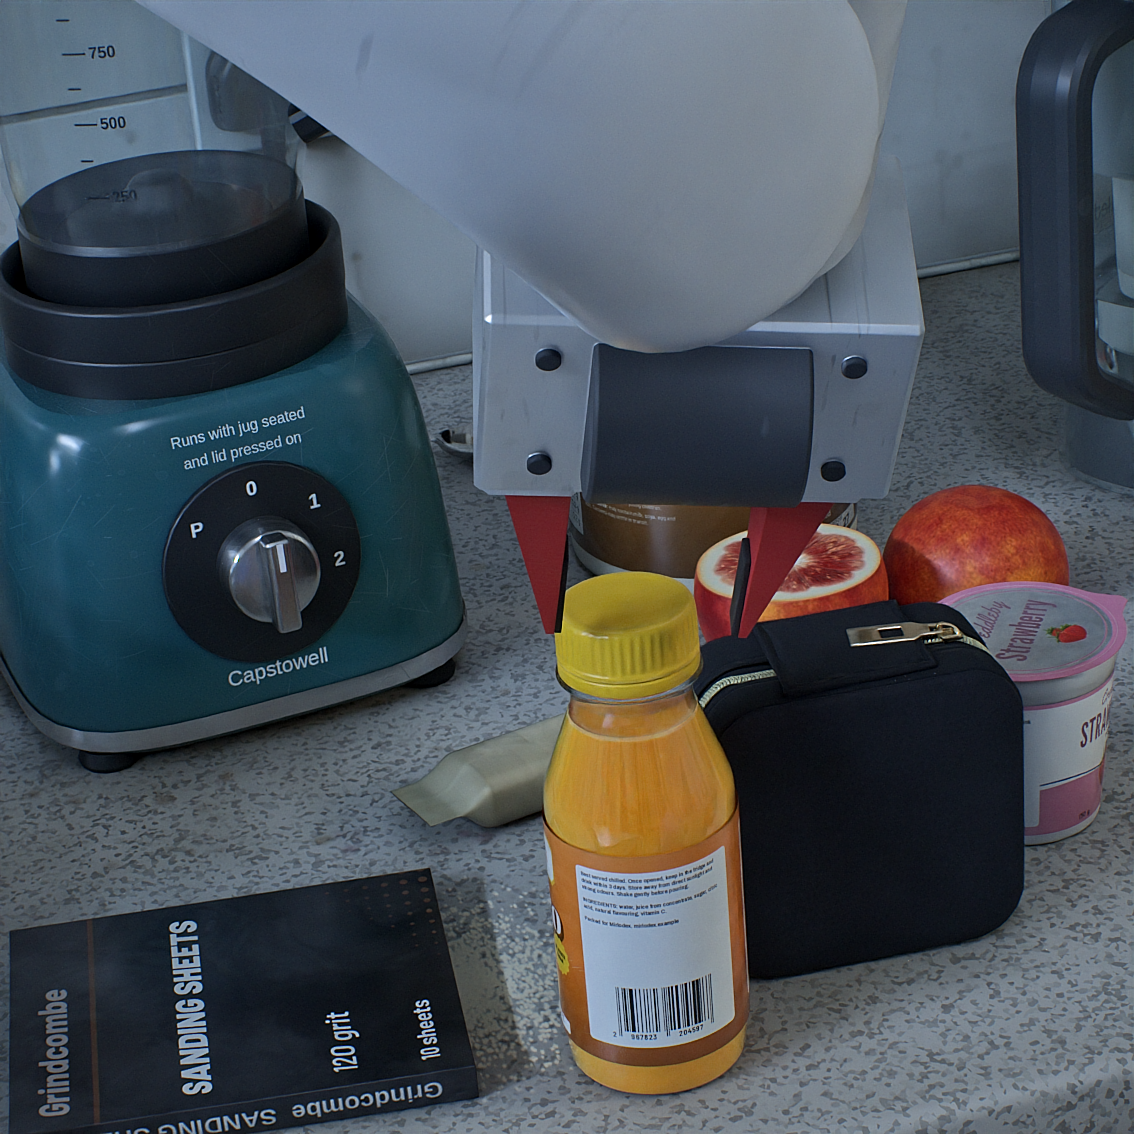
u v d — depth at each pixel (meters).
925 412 1.290
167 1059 0.885
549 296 0.501
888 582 1.107
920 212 1.421
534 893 0.973
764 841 0.890
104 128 0.994
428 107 0.452
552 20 0.448
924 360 1.342
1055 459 1.237
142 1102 0.866
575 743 0.832
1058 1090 0.860
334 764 1.060
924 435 1.269
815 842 0.894
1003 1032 0.882
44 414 1.031
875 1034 0.887
